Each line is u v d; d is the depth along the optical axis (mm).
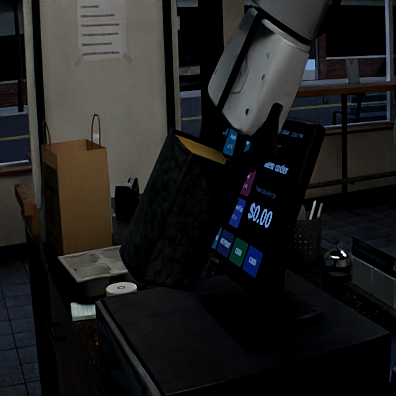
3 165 4947
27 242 2546
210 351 1042
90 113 2698
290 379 992
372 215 5630
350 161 5972
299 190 985
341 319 1126
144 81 2765
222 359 1013
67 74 2640
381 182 6139
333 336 1064
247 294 1234
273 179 1039
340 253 1677
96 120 2711
